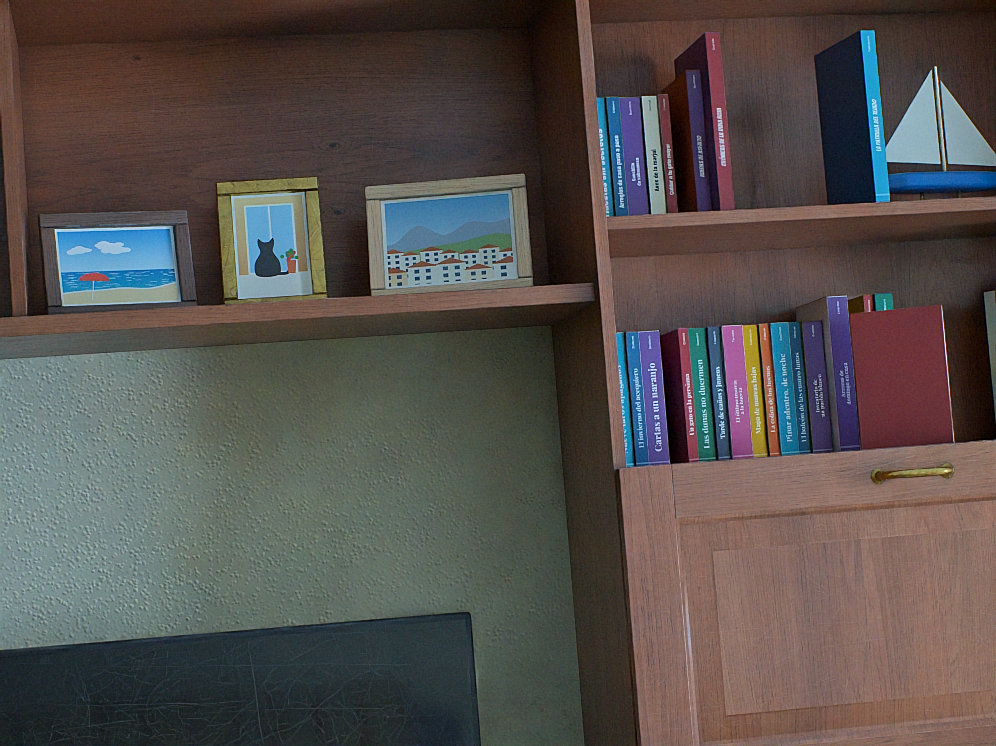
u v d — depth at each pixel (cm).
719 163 301.6
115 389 311.0
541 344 321.9
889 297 307.3
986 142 312.6
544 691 317.8
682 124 309.0
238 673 288.4
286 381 315.2
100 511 309.3
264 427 314.1
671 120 314.8
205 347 313.6
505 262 296.8
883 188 293.8
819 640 284.8
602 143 304.6
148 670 286.5
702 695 282.2
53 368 309.8
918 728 286.3
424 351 318.9
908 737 285.7
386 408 317.3
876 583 286.7
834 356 305.3
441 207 299.4
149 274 292.2
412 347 318.6
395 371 317.9
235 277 294.5
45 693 284.0
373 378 317.3
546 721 317.5
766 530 285.3
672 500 282.9
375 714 291.0
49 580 307.3
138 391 311.5
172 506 311.0
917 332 298.9
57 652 284.8
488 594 317.6
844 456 287.2
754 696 282.8
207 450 312.5
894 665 286.2
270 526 313.1
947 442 297.2
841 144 302.8
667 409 312.6
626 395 302.3
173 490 311.2
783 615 284.3
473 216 298.8
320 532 314.2
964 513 290.0
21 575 306.7
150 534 310.2
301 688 289.6
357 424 316.4
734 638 282.9
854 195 299.8
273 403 314.6
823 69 307.1
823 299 307.2
